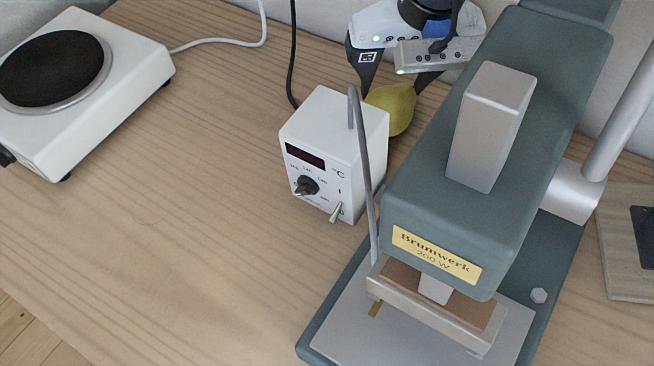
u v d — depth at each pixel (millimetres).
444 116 270
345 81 711
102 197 626
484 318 367
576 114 266
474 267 245
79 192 634
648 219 528
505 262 227
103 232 597
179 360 503
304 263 554
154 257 572
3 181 653
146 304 540
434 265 269
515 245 225
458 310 372
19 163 669
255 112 690
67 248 588
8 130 613
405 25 480
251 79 728
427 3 443
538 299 471
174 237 585
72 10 747
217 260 564
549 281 486
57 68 652
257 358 498
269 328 515
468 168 233
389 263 398
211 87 725
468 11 496
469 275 254
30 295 556
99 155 666
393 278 391
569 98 271
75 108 626
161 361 504
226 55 762
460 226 232
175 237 585
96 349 515
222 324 521
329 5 716
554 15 315
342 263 551
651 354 472
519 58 292
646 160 598
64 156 616
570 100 270
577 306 504
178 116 696
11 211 624
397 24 478
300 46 761
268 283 544
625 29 504
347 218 566
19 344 1288
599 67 285
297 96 701
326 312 485
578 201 260
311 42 765
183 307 535
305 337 473
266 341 507
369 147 495
